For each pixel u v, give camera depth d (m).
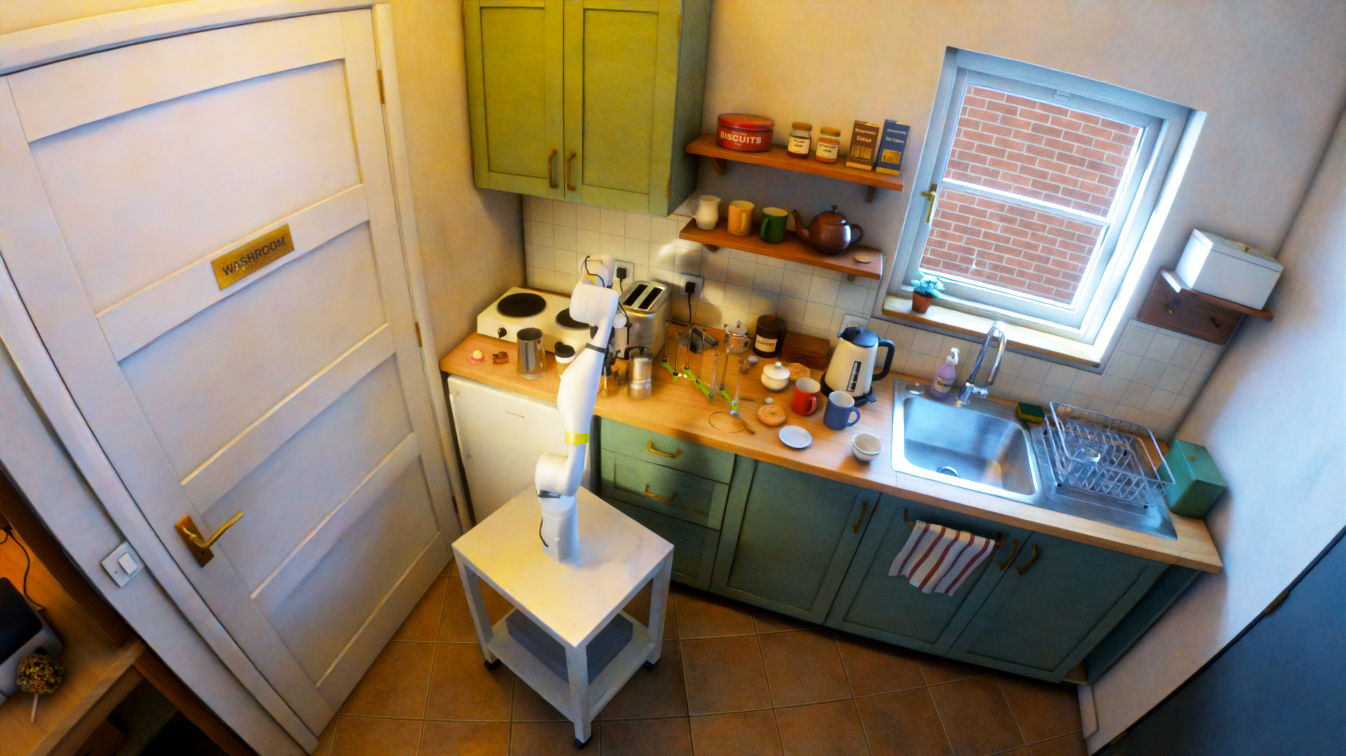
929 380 2.045
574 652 1.370
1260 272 1.305
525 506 1.709
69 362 0.823
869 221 1.840
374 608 1.917
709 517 1.972
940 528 1.601
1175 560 1.387
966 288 1.971
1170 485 1.553
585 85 1.612
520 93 1.689
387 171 1.516
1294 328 1.262
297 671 1.554
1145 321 1.632
